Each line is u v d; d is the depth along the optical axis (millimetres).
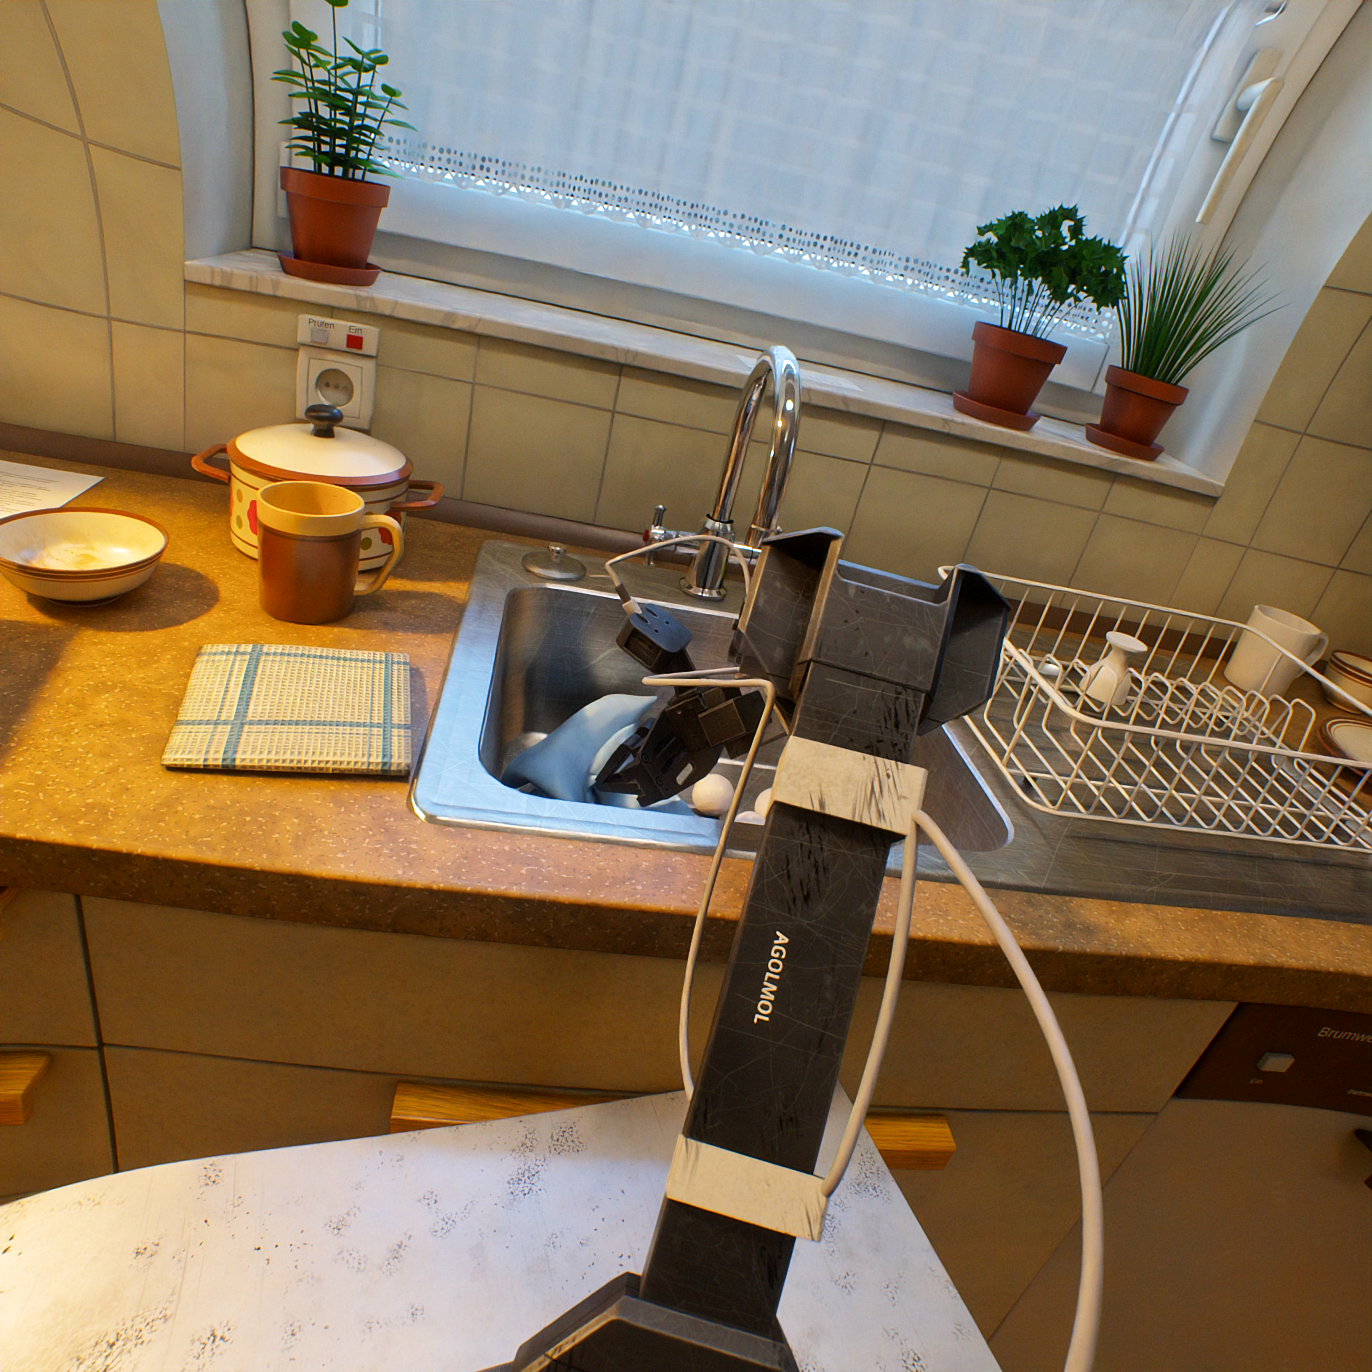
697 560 951
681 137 996
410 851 526
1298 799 867
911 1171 720
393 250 1061
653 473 1019
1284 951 627
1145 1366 940
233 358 917
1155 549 1124
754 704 698
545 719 972
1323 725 979
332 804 547
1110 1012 646
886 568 1103
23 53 792
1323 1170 787
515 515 1013
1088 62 996
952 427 1017
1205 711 988
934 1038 639
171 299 882
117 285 871
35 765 513
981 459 1047
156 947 535
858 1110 264
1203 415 1140
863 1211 493
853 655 312
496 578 891
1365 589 1182
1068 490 1075
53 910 515
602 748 849
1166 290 1144
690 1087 395
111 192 834
